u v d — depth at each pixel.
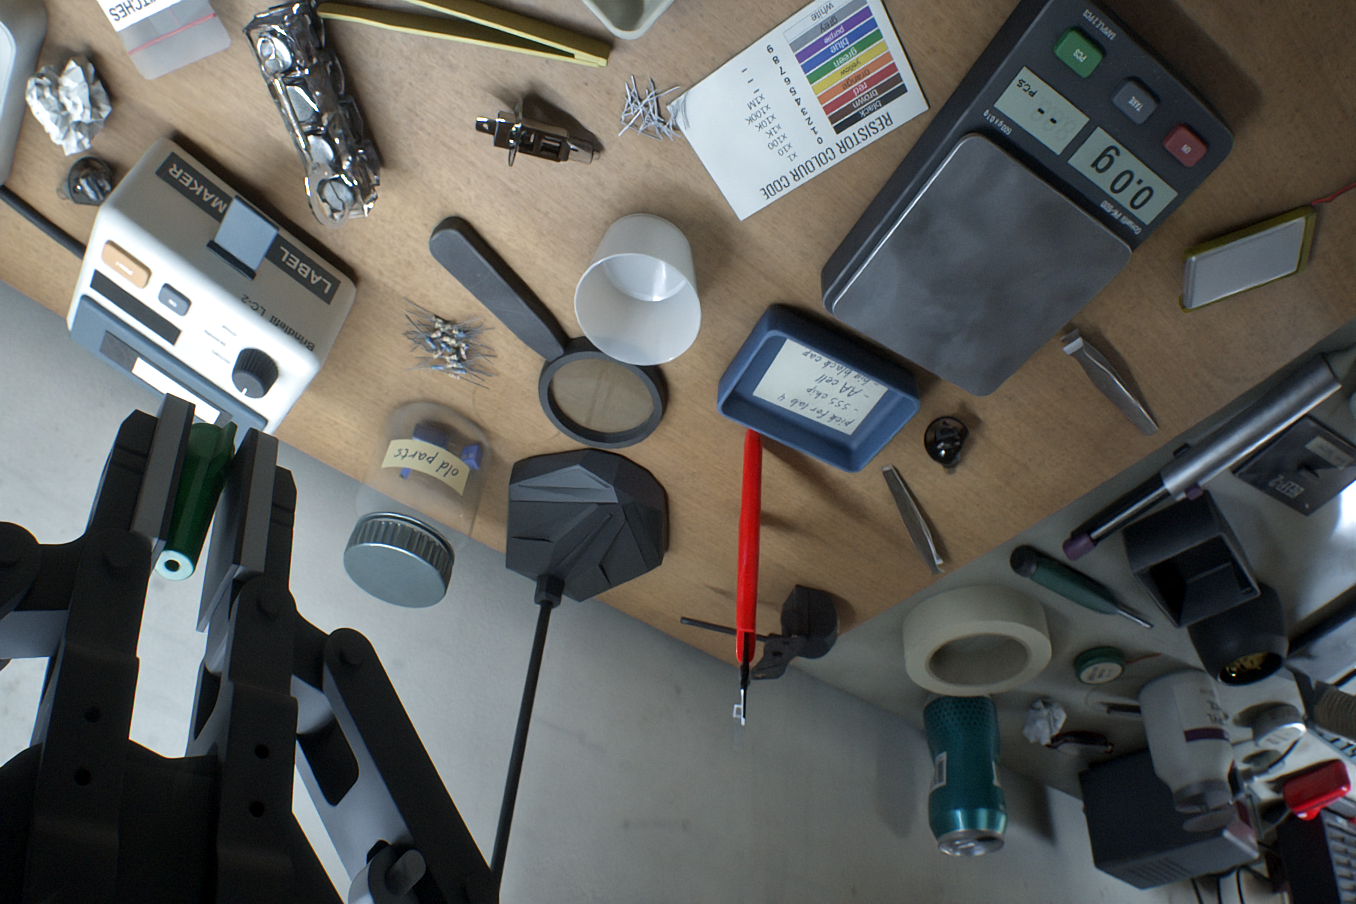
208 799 0.115
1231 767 0.689
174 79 0.313
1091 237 0.295
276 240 0.348
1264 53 0.263
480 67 0.301
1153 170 0.279
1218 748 0.563
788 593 0.536
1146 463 0.446
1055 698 0.656
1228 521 0.476
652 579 0.541
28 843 0.089
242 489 0.158
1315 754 0.722
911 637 0.567
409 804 0.140
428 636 0.497
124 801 0.105
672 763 0.564
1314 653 0.559
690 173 0.324
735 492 0.466
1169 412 0.389
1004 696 0.659
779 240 0.342
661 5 0.260
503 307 0.371
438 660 0.494
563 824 0.492
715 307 0.371
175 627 0.405
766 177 0.320
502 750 0.491
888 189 0.310
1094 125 0.270
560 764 0.511
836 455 0.416
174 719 0.384
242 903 0.102
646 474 0.457
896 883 0.637
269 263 0.341
